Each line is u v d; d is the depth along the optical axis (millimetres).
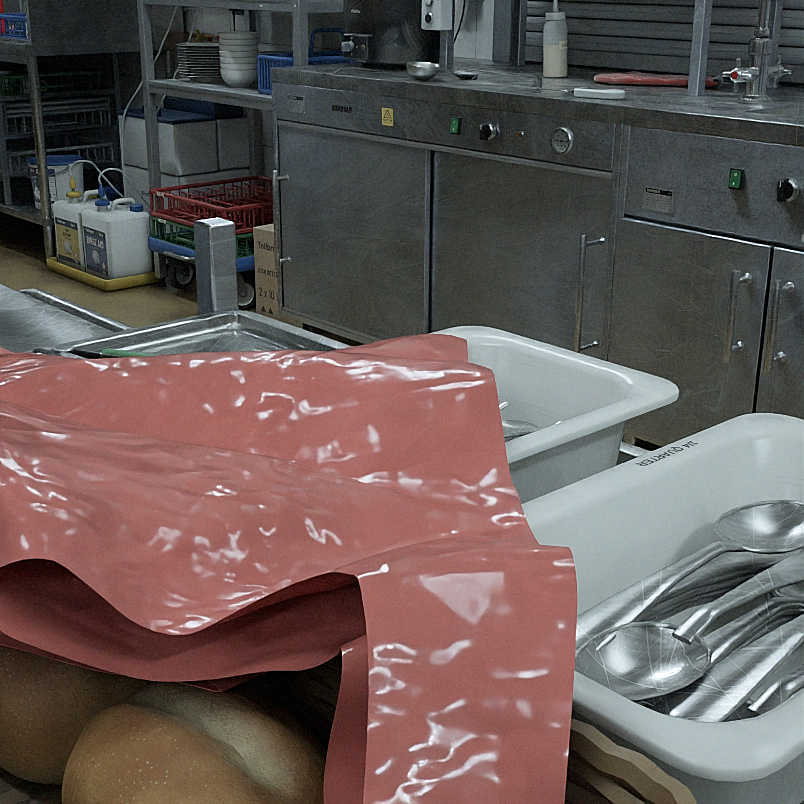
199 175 4809
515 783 299
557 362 674
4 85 5404
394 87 3172
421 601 316
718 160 2498
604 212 2785
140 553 371
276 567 400
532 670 311
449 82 3139
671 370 2687
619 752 315
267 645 371
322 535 421
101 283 4638
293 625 378
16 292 1205
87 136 5997
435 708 300
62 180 5073
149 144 4529
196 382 551
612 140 2687
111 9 4866
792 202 2395
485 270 3116
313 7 3744
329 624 374
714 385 2609
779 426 574
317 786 350
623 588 518
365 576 321
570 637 317
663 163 2600
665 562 537
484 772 298
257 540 405
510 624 315
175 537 385
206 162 4809
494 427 525
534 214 2947
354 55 3498
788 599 493
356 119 3314
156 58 4919
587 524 495
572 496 497
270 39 4731
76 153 5764
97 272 4730
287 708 387
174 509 395
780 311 2448
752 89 2743
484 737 301
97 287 4670
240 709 366
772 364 2437
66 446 408
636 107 2620
